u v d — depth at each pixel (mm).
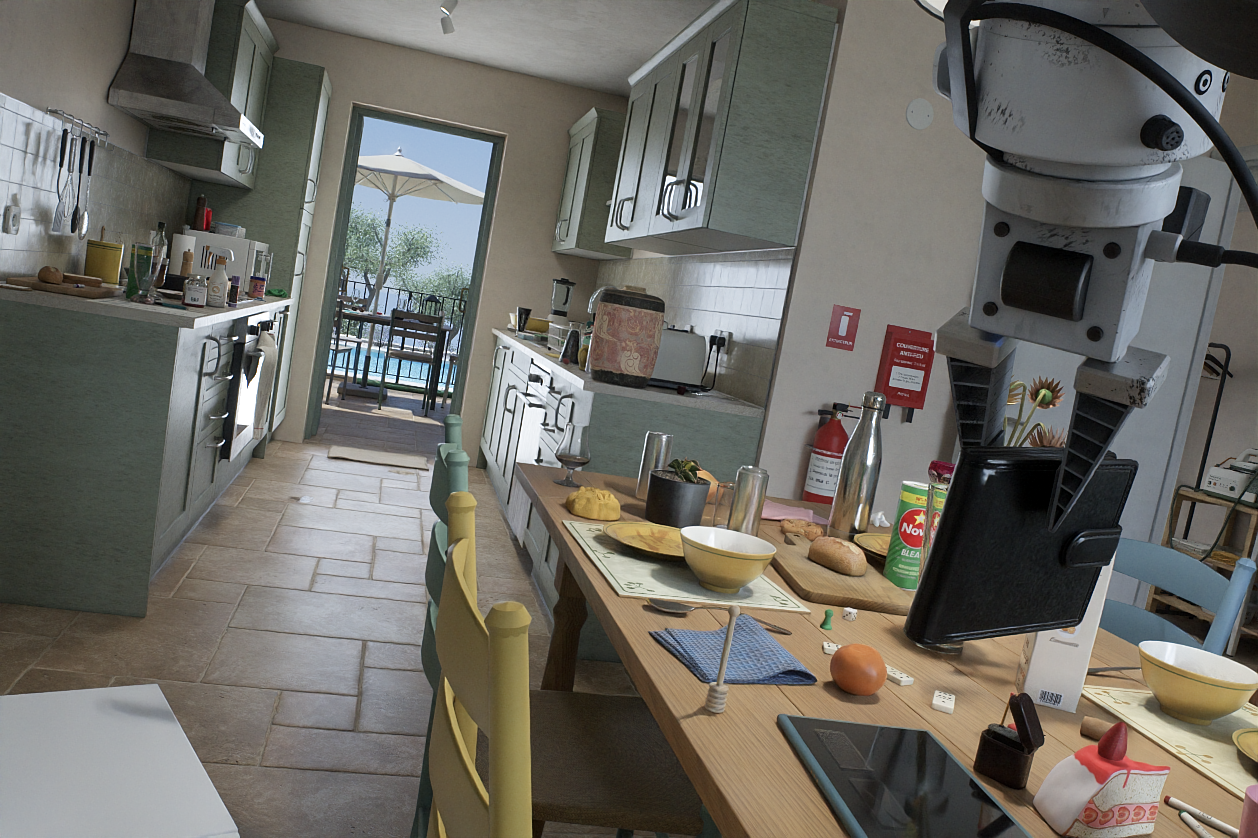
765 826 746
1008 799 867
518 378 4826
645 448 1994
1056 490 420
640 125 4101
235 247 4676
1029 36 320
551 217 6095
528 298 6138
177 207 4820
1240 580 1548
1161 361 384
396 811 2044
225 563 3446
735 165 3016
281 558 3624
